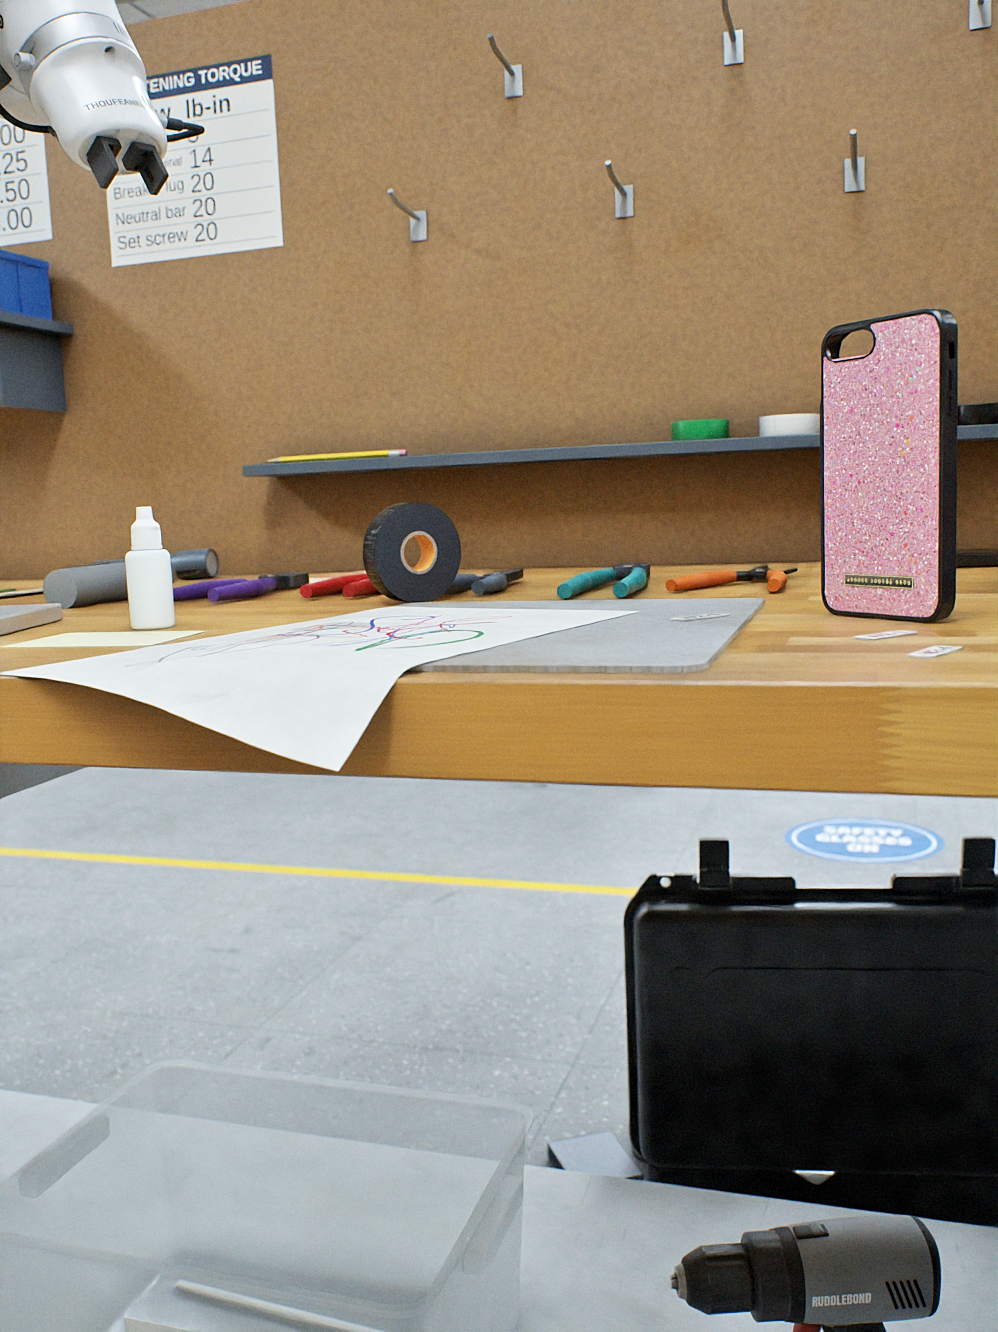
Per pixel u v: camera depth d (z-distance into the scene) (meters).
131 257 1.340
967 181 1.069
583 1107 1.881
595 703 0.481
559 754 0.489
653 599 0.792
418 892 2.954
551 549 1.238
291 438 1.311
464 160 1.208
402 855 3.269
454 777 0.505
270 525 1.335
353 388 1.280
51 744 0.567
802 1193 1.503
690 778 0.473
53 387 1.372
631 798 3.773
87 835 3.606
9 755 0.576
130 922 2.821
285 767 0.529
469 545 1.265
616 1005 2.252
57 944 2.695
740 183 1.129
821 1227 0.842
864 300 1.110
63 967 2.555
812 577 0.963
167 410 1.354
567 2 1.154
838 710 0.452
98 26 0.738
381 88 1.223
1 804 4.042
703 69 1.125
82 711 0.559
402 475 1.277
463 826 3.533
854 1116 1.401
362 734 0.515
